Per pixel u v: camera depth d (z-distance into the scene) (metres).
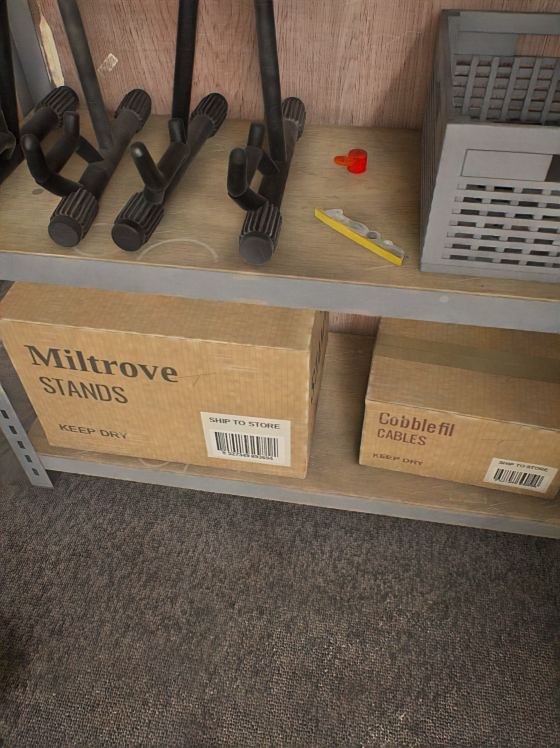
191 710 0.827
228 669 0.861
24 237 0.705
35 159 0.629
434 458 0.914
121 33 0.848
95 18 0.839
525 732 0.803
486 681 0.845
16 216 0.735
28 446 0.976
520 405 0.840
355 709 0.824
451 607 0.915
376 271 0.652
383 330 0.945
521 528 0.919
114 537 1.002
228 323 0.784
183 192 0.765
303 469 0.936
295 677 0.853
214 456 0.949
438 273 0.648
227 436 0.905
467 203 0.583
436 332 0.940
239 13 0.805
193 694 0.840
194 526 1.013
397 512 0.943
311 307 0.673
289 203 0.744
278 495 0.964
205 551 0.983
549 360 0.896
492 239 0.609
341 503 0.951
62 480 1.078
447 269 0.642
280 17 0.800
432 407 0.840
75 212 0.674
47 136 0.872
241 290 0.671
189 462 0.970
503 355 0.904
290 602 0.924
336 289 0.649
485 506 0.916
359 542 0.989
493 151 0.543
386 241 0.676
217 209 0.737
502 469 0.896
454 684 0.843
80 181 0.722
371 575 0.951
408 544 0.985
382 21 0.784
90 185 0.717
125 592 0.939
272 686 0.846
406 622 0.901
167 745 0.800
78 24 0.686
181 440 0.932
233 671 0.860
